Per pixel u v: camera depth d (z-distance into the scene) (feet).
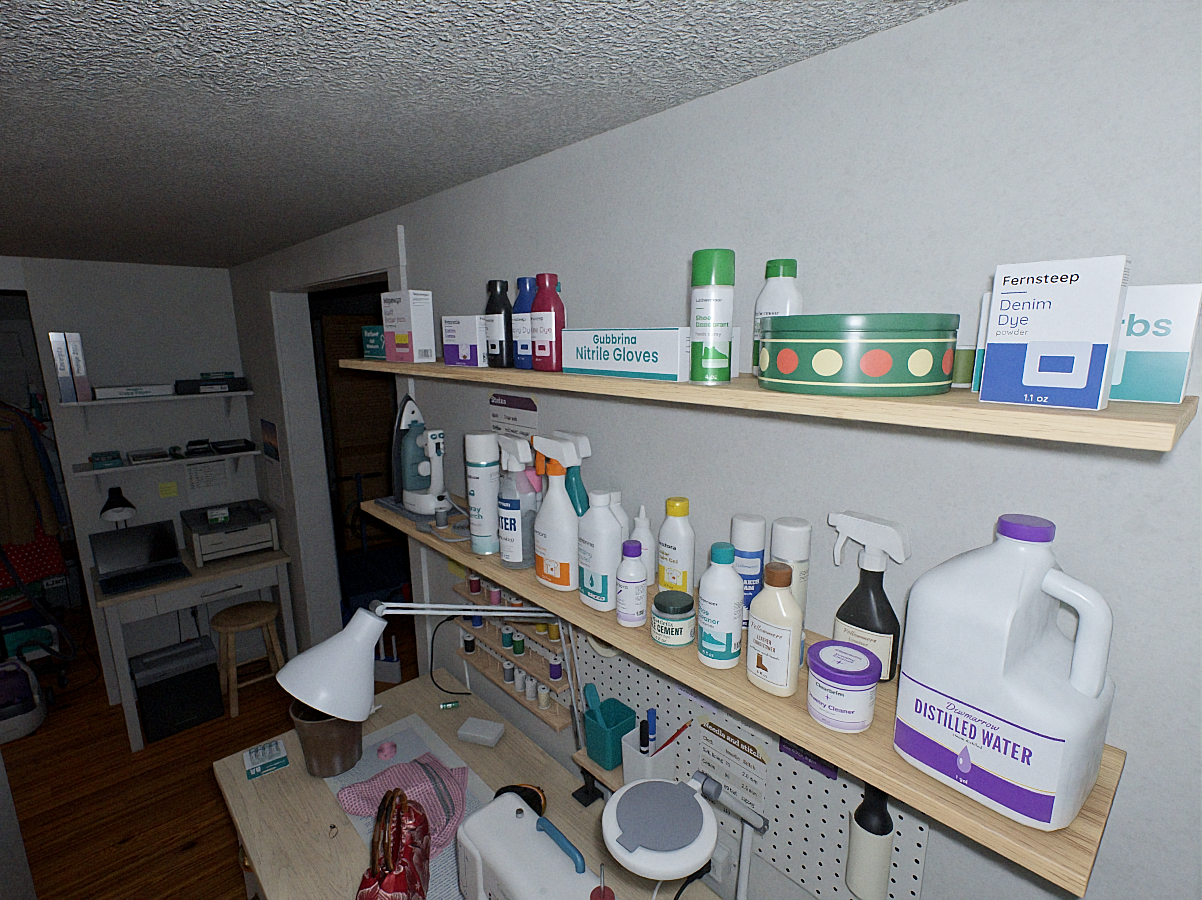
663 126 3.066
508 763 4.573
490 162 3.949
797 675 2.333
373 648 2.892
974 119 2.084
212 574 9.140
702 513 3.252
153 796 7.977
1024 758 1.674
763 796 3.130
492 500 3.807
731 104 2.765
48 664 10.310
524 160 3.908
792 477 2.815
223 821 7.559
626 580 2.837
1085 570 2.040
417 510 4.645
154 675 8.889
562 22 2.176
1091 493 1.997
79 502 9.293
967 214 2.141
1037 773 1.658
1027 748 1.665
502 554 3.631
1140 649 1.962
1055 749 1.626
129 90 2.753
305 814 4.099
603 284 3.556
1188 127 1.712
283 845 3.851
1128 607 1.969
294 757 4.653
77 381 8.405
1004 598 1.708
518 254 4.127
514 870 2.597
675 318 3.192
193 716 9.349
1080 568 2.049
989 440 2.194
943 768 1.855
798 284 2.652
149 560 9.280
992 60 2.023
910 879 2.597
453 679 5.689
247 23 2.168
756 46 2.368
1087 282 1.443
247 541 9.779
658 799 2.296
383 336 4.574
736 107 2.748
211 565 9.498
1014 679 1.704
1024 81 1.968
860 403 1.738
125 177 4.263
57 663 11.237
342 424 16.213
